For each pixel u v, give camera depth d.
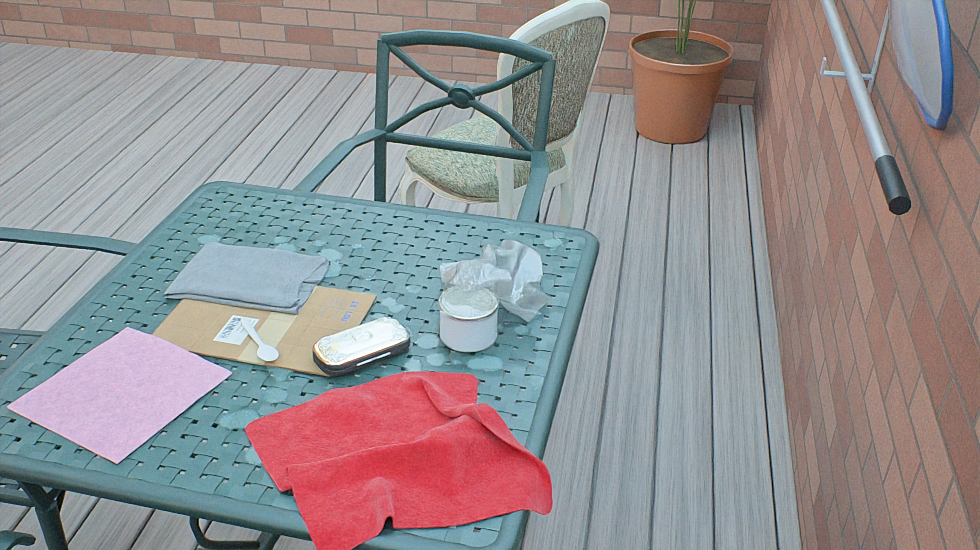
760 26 4.148
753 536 2.239
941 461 1.359
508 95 2.555
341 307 1.730
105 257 3.205
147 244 1.911
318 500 1.344
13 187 3.603
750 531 2.252
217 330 1.668
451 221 2.005
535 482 1.389
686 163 3.849
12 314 2.929
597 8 2.572
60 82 4.457
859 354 1.893
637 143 4.064
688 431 2.536
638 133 4.147
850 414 1.910
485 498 1.351
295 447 1.432
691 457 2.455
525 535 2.234
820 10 2.809
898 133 1.789
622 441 2.500
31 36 4.843
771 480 2.428
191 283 1.764
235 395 1.537
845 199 2.181
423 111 2.499
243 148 3.905
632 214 3.498
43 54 4.751
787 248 2.916
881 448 1.666
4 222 3.387
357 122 4.133
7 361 2.073
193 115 4.169
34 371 1.578
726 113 4.267
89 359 1.602
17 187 3.603
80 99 4.311
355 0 4.423
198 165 3.774
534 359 1.624
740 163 3.856
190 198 2.070
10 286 3.056
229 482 1.377
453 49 4.464
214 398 1.528
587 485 2.367
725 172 3.788
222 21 4.604
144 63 4.668
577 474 2.398
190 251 1.894
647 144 3.990
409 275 1.833
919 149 1.642
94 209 3.476
